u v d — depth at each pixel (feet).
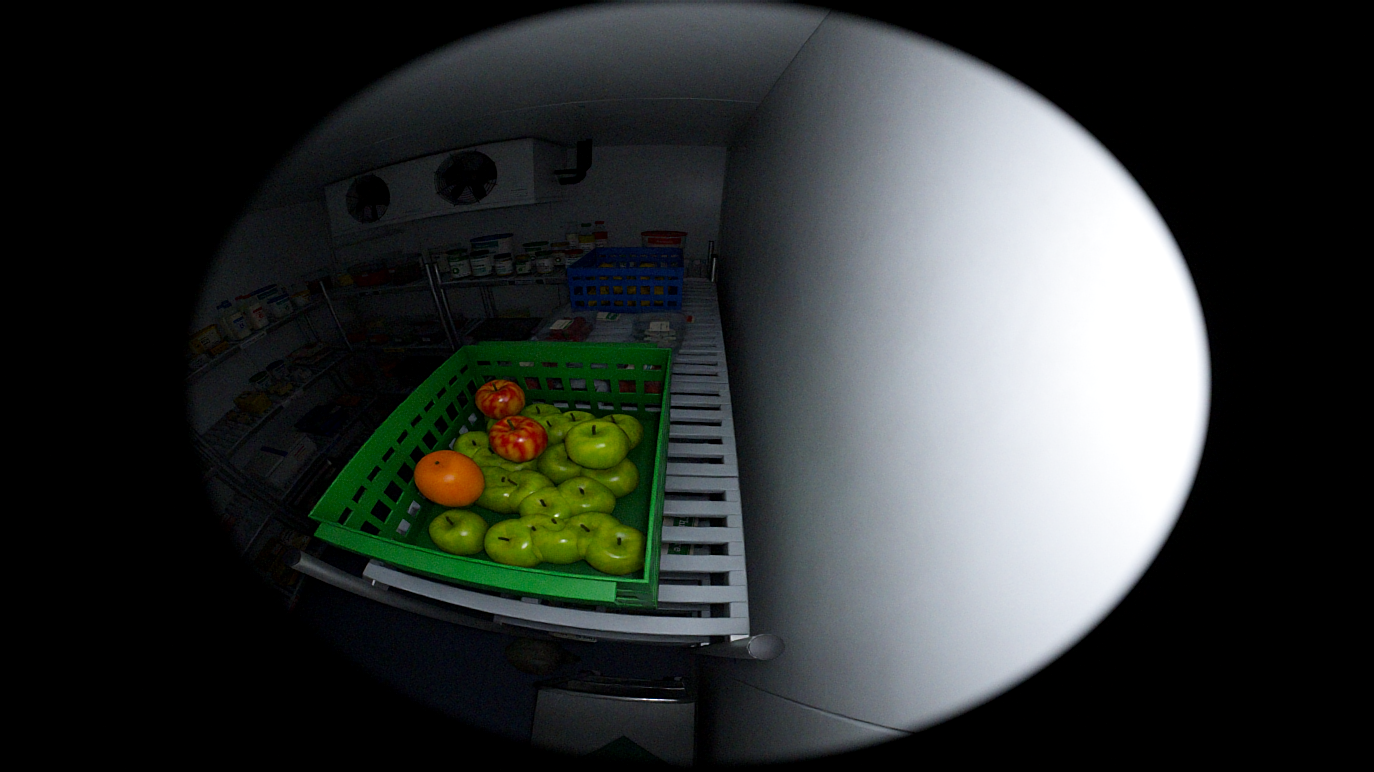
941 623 0.336
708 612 2.003
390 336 5.694
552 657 3.147
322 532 0.580
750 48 0.906
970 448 0.413
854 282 0.830
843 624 0.607
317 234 4.546
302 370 4.437
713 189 4.909
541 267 4.561
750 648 0.591
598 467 1.254
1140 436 0.167
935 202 0.459
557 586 0.609
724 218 5.228
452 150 3.049
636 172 4.684
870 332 0.754
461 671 2.926
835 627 0.635
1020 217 0.293
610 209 5.157
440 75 0.874
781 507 1.324
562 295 6.339
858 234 0.780
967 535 0.370
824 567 0.811
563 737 1.249
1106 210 0.171
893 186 0.577
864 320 0.784
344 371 6.282
